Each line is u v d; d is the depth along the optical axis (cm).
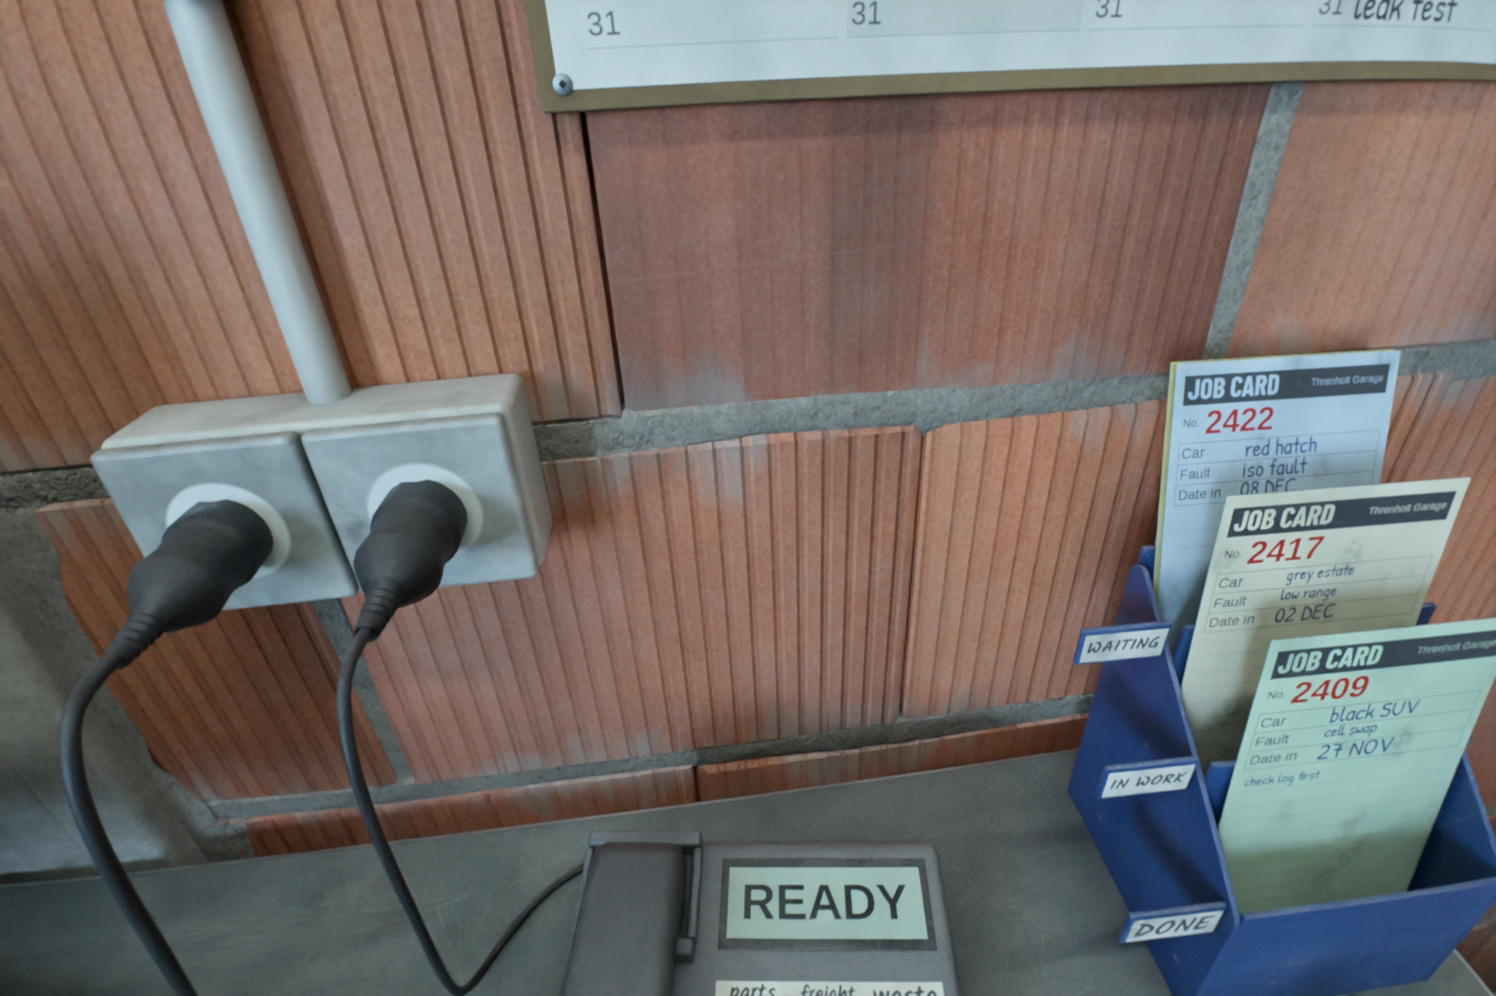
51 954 40.2
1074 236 35.2
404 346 33.8
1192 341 38.9
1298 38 31.0
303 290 30.1
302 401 32.7
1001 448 40.9
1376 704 31.9
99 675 23.5
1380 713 32.1
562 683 45.4
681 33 28.1
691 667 46.2
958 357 37.7
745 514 40.9
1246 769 32.8
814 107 30.9
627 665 45.4
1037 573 46.0
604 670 45.3
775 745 51.0
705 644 45.3
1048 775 48.6
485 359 34.6
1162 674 35.9
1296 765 33.0
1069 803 46.7
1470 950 88.2
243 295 31.7
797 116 31.0
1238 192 35.1
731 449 38.7
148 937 25.2
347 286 32.1
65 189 28.7
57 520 35.7
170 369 32.9
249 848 49.6
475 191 30.8
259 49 27.3
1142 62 30.7
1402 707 32.1
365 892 43.3
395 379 34.5
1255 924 31.5
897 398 38.6
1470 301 40.0
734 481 39.7
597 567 41.4
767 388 37.2
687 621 44.2
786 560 42.9
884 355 37.1
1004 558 45.0
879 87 30.0
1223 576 33.0
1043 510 43.5
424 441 30.5
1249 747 32.3
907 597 46.0
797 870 37.3
